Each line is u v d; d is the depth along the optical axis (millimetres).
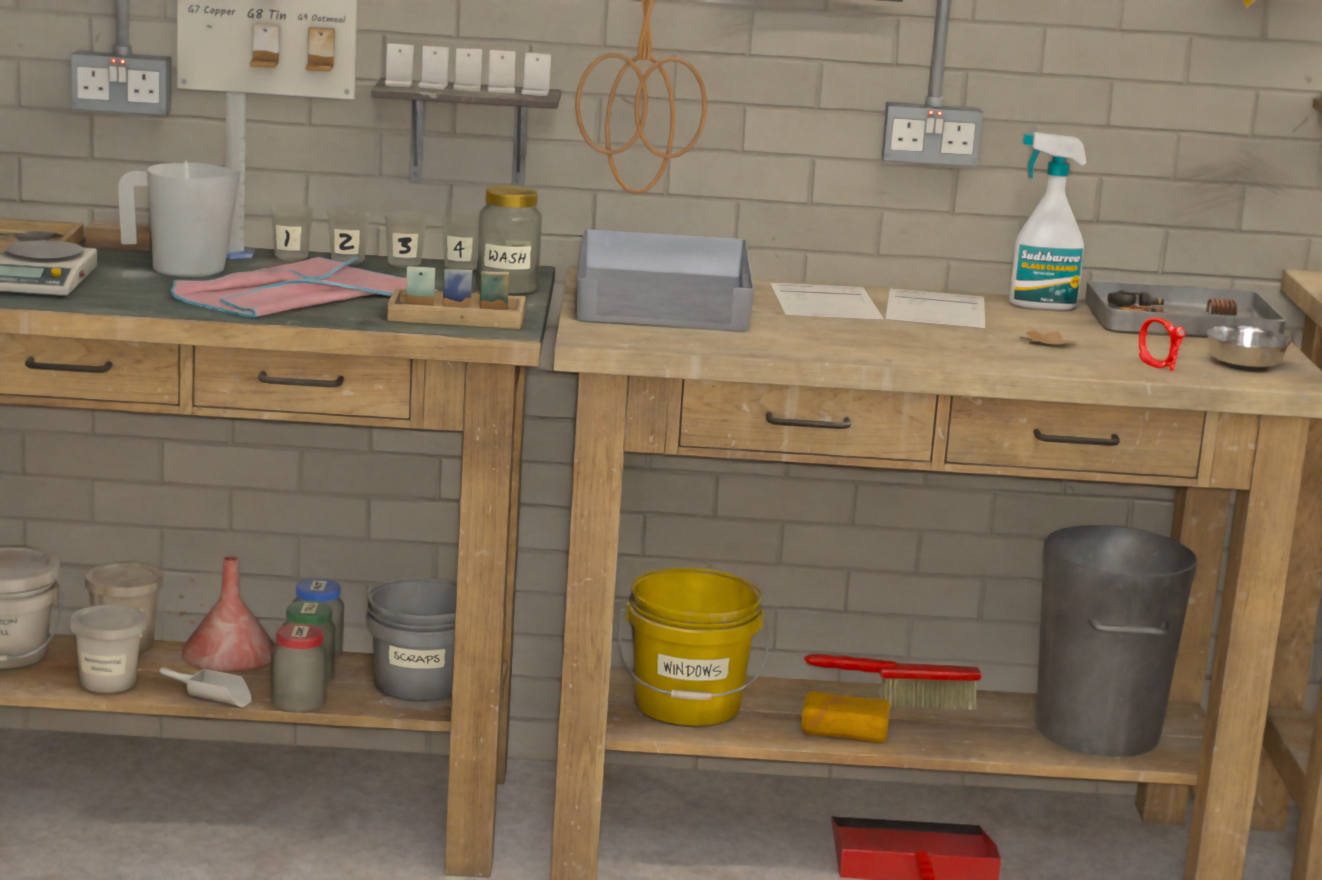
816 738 3644
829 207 3758
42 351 3387
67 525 3917
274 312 3379
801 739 3637
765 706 3751
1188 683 3870
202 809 3775
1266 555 3426
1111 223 3763
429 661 3657
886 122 3681
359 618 3960
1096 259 3779
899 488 3889
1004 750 3645
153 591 3767
